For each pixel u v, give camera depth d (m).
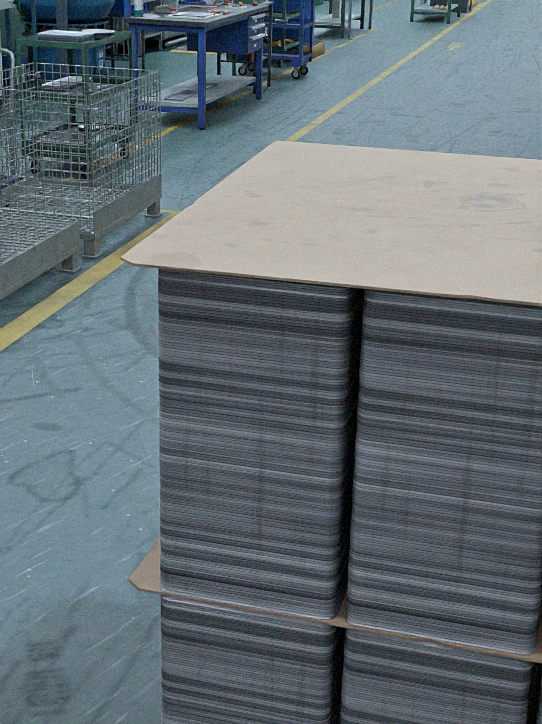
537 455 1.716
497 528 1.772
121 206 6.467
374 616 1.879
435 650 1.872
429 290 1.667
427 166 2.448
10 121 7.012
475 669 1.863
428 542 1.810
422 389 1.726
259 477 1.848
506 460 1.730
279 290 1.733
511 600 1.806
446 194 2.217
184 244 1.852
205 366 1.805
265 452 1.829
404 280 1.707
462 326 1.678
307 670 1.950
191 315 1.784
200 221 1.985
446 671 1.879
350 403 1.813
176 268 1.739
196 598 1.955
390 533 1.821
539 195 2.230
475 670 1.865
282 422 1.804
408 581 1.841
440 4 19.273
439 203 2.150
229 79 11.013
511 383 1.687
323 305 1.721
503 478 1.740
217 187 2.220
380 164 2.454
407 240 1.909
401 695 1.917
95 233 6.165
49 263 5.666
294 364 1.767
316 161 2.464
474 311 1.666
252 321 1.759
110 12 12.273
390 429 1.761
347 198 2.167
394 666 1.901
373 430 1.771
